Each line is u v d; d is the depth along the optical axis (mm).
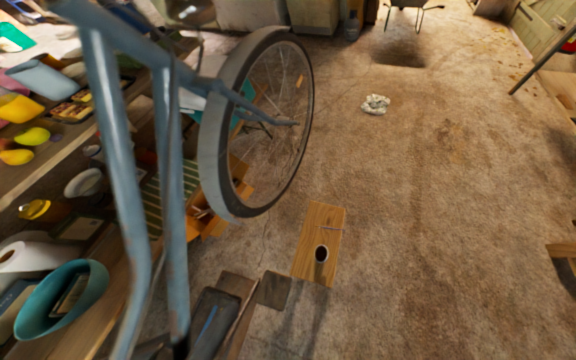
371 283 979
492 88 1834
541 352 817
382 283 978
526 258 1017
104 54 221
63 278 652
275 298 534
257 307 941
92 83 220
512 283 958
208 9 322
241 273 1027
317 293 964
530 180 1273
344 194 1266
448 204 1201
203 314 723
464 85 1876
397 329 876
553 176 1284
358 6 2392
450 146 1458
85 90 887
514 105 1689
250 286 982
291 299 954
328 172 1367
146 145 1281
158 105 291
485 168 1338
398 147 1471
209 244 1117
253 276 1017
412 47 2338
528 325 867
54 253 821
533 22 2121
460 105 1715
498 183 1269
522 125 1552
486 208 1177
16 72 816
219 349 431
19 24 3016
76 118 796
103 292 662
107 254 747
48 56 1017
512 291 939
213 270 1040
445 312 903
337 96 1852
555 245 995
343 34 2609
